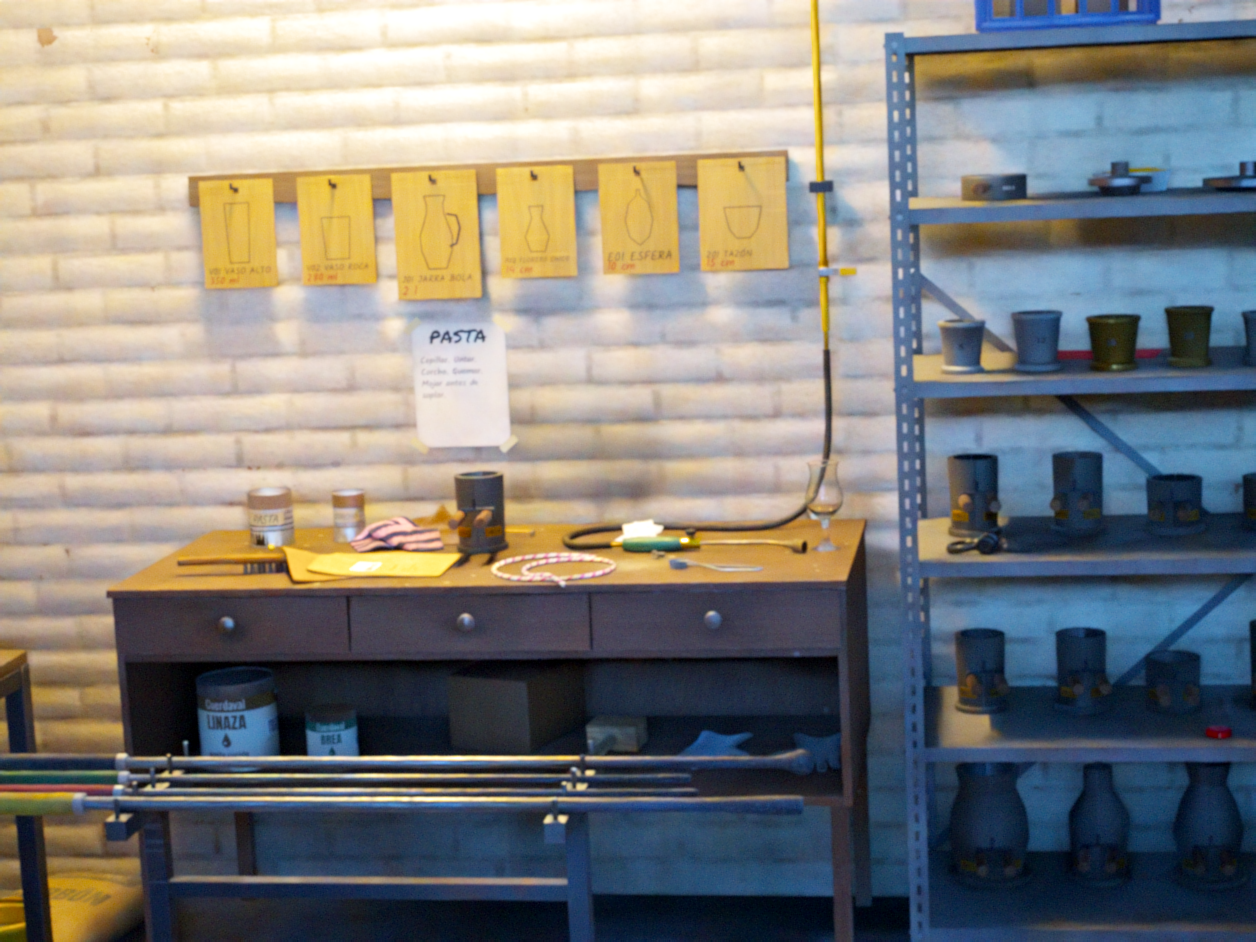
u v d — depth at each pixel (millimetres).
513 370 5223
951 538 4856
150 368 5357
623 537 5035
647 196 5064
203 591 4701
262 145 5230
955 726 4826
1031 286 5013
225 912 5392
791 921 5158
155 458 5389
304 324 5287
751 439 5164
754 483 5178
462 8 5114
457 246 5145
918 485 5122
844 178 5043
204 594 4702
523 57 5107
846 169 5036
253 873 5457
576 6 5072
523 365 5217
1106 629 5107
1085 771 4949
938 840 5223
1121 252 4979
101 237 5325
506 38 5111
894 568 5164
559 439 5232
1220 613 5062
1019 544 4758
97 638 5483
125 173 5296
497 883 3293
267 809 3219
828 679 5187
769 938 5060
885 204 5035
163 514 5408
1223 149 4908
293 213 5246
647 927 5163
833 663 5180
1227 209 4422
